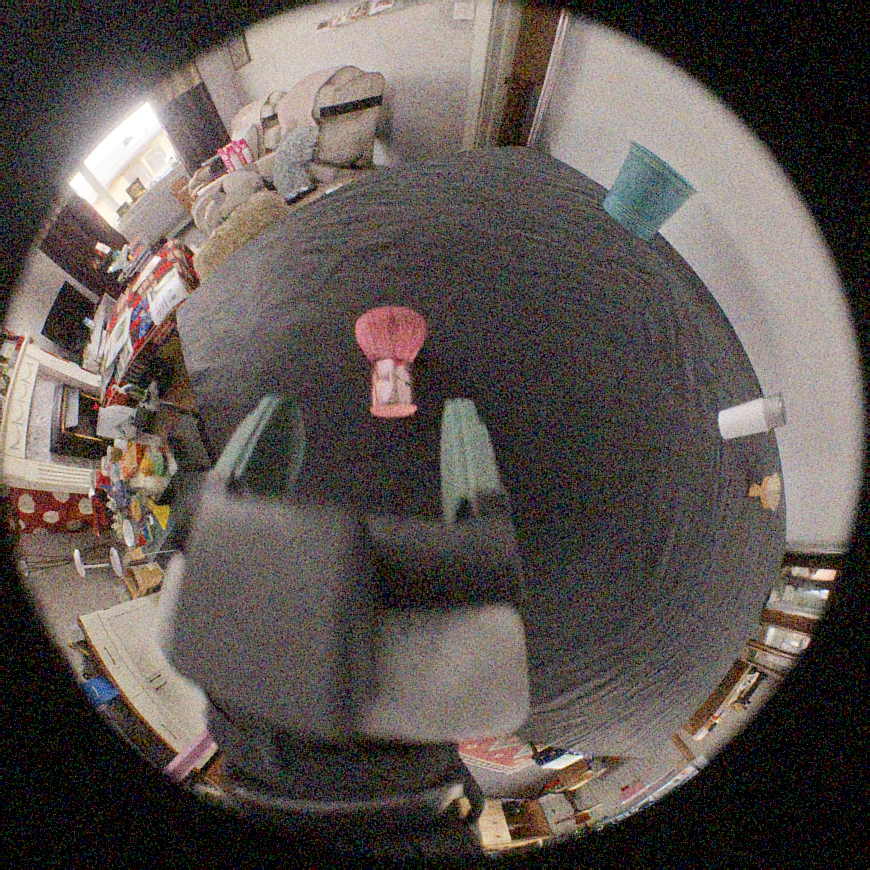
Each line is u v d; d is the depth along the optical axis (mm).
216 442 190
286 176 557
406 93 375
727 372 221
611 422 198
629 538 177
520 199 262
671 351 218
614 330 218
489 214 249
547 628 162
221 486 60
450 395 200
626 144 167
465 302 218
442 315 214
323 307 216
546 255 236
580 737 111
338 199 257
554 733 121
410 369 173
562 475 189
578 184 295
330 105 308
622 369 209
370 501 184
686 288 251
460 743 647
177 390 1033
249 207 450
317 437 192
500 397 201
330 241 236
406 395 166
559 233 247
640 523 180
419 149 664
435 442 193
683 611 152
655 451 194
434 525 55
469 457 77
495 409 199
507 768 524
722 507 178
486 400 200
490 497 66
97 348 836
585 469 190
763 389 218
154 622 530
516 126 503
